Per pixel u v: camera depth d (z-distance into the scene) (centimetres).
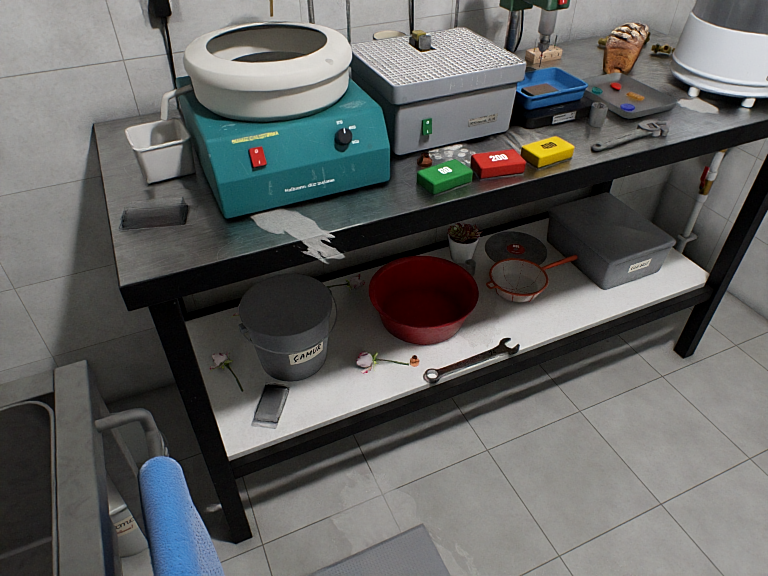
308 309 137.4
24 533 81.1
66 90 121.1
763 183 148.7
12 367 155.6
